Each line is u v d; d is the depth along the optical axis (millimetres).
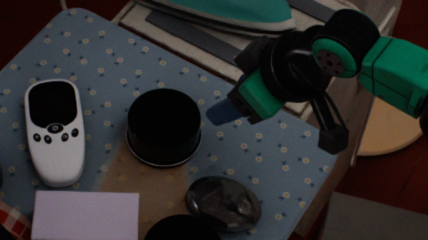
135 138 933
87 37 1058
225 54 1063
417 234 1043
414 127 2038
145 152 939
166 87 1021
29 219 911
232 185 917
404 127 2033
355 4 1230
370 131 2018
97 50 1048
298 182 956
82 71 1029
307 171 965
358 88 1478
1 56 2131
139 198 935
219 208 900
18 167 950
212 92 1020
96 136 978
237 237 914
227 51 1066
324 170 968
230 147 978
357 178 1981
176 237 863
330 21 663
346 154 1730
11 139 970
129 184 945
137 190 941
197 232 868
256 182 954
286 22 1054
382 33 1380
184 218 875
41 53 1041
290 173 962
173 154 936
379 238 1037
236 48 1069
